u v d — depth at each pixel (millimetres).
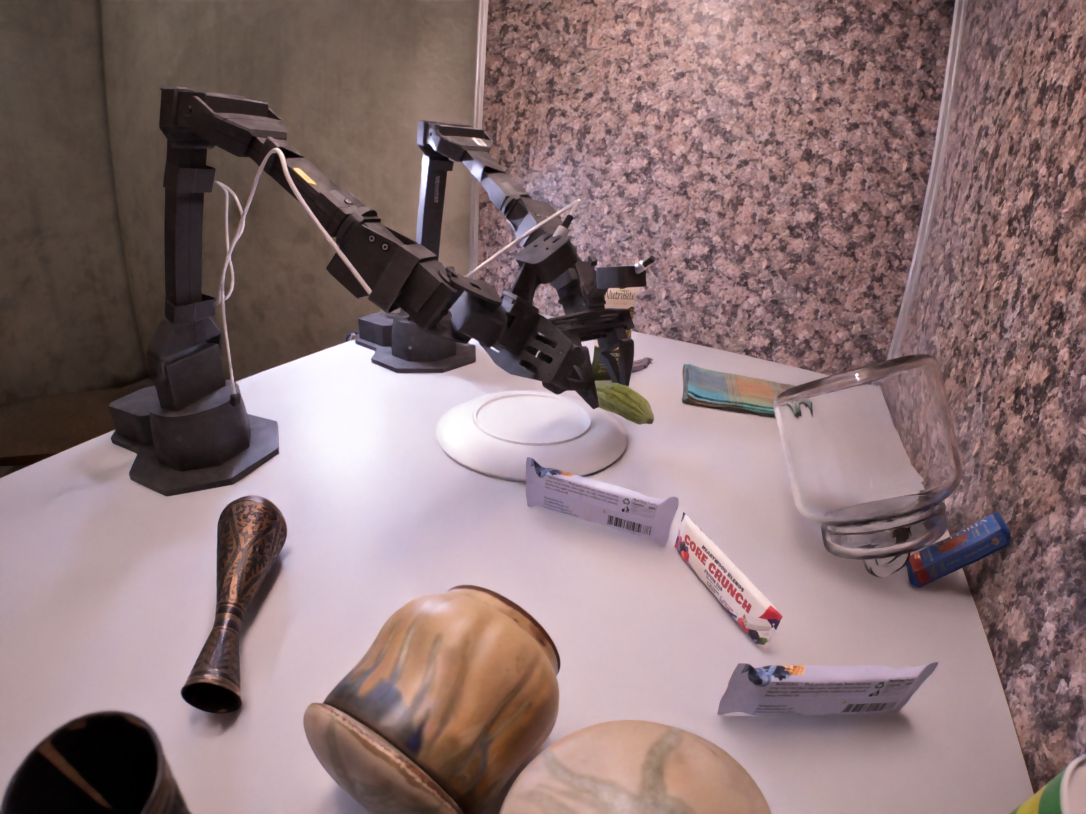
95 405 1572
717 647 369
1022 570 332
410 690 210
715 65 904
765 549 485
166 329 480
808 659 352
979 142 574
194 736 256
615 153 1087
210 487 514
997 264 498
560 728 302
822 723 297
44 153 1958
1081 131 314
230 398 547
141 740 96
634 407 533
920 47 699
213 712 274
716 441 707
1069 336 327
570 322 612
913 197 822
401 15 1267
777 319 1062
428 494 547
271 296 2006
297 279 1890
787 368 1065
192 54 1709
